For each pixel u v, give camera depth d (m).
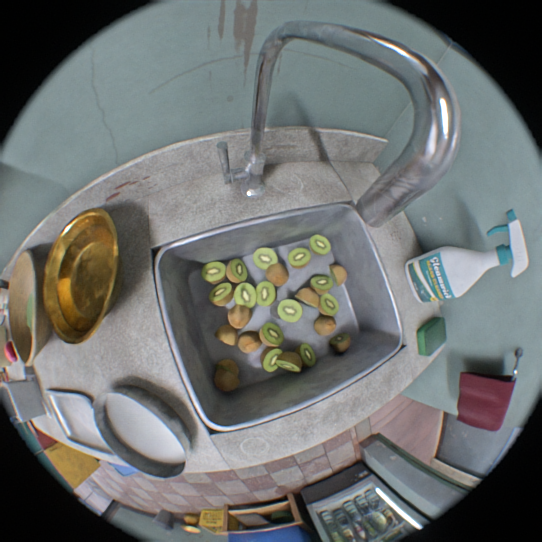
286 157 0.315
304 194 0.316
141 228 0.259
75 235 0.192
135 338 0.217
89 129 0.101
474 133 0.089
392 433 0.934
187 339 0.276
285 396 0.265
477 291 0.203
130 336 0.216
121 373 0.196
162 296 0.239
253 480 0.732
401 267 0.311
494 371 0.122
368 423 0.958
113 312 0.219
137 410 0.183
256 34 0.072
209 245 0.307
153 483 0.531
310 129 0.252
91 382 0.174
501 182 0.084
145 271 0.244
